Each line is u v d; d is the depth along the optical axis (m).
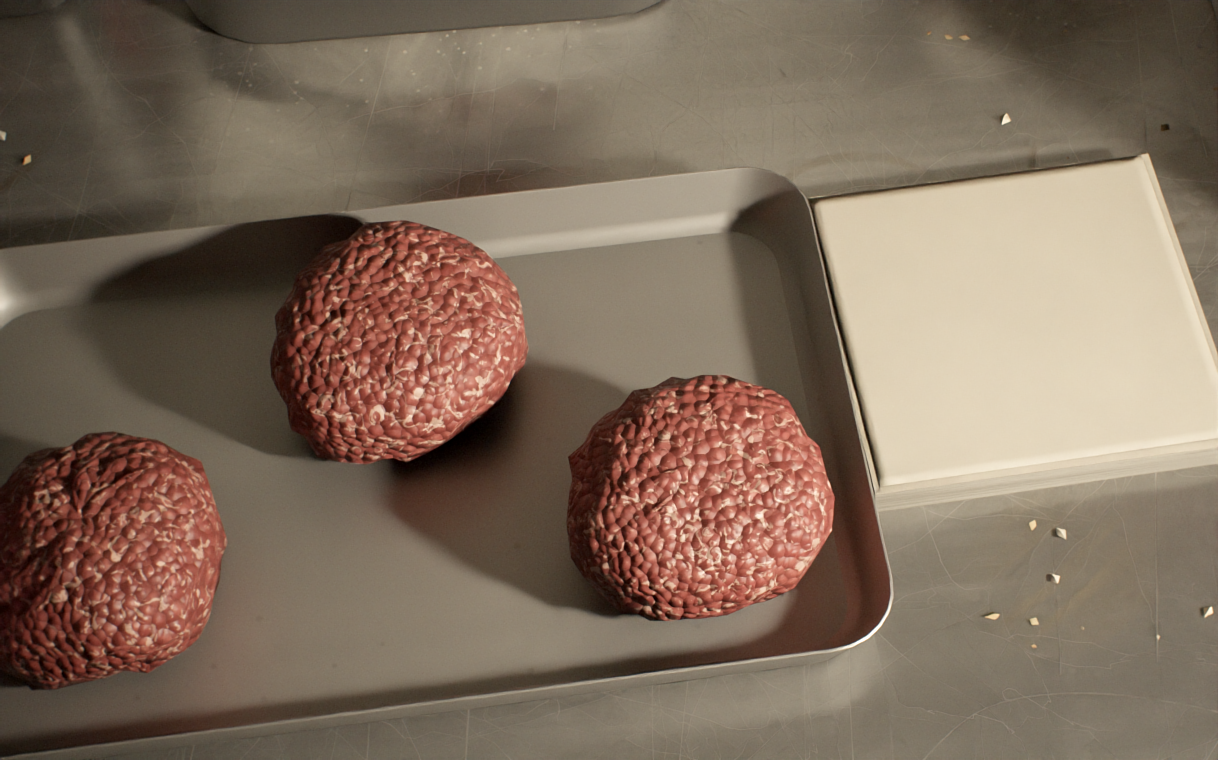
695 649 0.644
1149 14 0.776
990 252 0.708
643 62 0.762
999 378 0.683
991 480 0.666
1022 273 0.704
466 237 0.714
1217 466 0.680
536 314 0.705
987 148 0.744
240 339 0.698
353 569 0.656
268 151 0.739
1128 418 0.676
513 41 0.766
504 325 0.662
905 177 0.737
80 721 0.629
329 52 0.762
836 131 0.747
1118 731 0.633
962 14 0.775
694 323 0.704
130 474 0.624
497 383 0.663
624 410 0.641
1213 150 0.745
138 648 0.610
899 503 0.668
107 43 0.763
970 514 0.670
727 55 0.764
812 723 0.633
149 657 0.619
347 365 0.648
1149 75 0.762
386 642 0.644
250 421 0.682
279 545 0.660
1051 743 0.631
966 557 0.662
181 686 0.635
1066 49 0.767
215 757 0.625
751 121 0.749
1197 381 0.683
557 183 0.734
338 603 0.650
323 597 0.651
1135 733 0.633
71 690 0.634
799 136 0.746
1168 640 0.649
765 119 0.749
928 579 0.658
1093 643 0.648
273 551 0.659
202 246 0.702
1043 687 0.640
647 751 0.628
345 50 0.763
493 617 0.648
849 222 0.714
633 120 0.748
